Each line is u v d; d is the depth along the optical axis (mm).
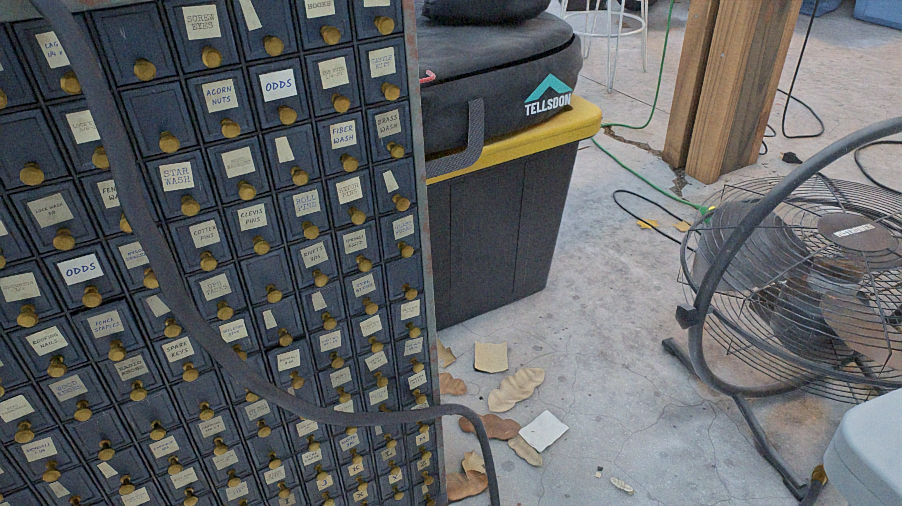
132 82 458
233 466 708
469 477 1005
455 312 1272
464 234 1153
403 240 660
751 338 865
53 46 424
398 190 624
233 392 651
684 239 1057
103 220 498
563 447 1051
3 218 462
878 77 2315
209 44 471
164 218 526
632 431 1073
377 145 586
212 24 465
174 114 484
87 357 554
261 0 473
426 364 780
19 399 541
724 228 976
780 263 1011
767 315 1083
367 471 833
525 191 1165
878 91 2211
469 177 1076
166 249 413
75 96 445
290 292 624
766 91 1673
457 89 954
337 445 774
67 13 383
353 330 690
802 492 957
